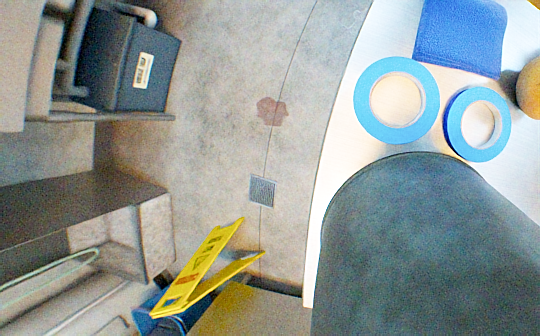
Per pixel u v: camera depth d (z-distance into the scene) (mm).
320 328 81
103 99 358
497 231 117
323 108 1028
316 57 979
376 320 70
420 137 291
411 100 281
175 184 733
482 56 300
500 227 121
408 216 141
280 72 922
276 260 1000
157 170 679
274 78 914
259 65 873
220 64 784
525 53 336
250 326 597
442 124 299
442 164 251
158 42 526
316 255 259
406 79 275
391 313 71
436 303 71
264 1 819
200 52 724
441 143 302
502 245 102
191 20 668
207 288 516
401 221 136
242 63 834
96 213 326
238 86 844
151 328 456
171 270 718
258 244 955
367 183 220
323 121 1036
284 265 1019
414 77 260
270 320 686
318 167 251
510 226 124
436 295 75
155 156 669
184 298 389
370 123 250
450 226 123
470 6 269
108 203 392
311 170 1040
